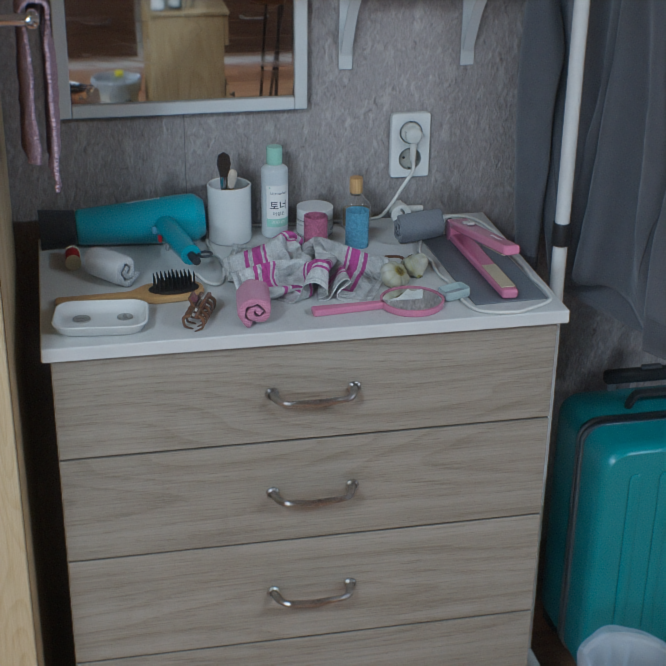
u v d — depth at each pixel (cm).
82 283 215.8
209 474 209.2
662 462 235.9
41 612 228.3
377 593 225.3
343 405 208.9
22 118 190.7
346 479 214.6
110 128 230.0
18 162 229.3
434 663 234.1
